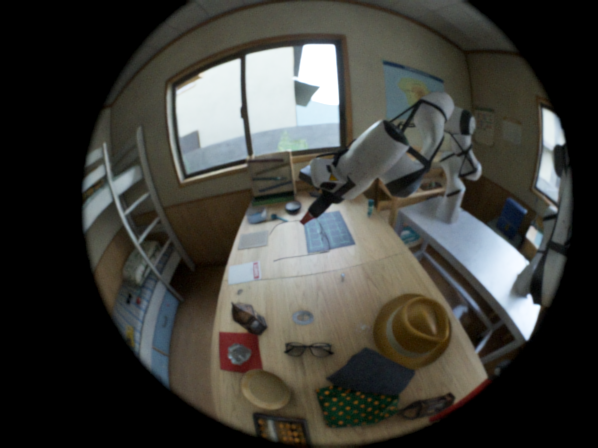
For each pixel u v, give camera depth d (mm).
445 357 196
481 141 1153
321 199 369
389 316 390
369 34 696
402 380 168
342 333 363
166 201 986
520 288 201
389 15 556
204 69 634
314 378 228
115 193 323
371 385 173
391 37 710
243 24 470
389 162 271
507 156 820
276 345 320
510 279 287
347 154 313
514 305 173
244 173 1090
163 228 1038
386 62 847
